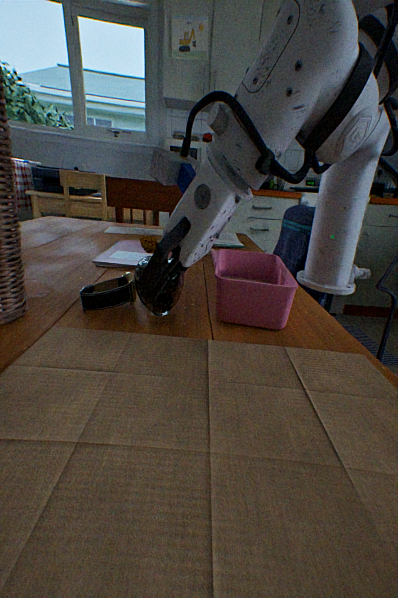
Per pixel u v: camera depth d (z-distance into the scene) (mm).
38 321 353
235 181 292
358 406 254
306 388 269
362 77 248
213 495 170
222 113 264
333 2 213
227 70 2162
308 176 2651
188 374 272
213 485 175
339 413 243
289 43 229
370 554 154
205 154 2236
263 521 160
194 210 290
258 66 247
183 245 306
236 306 376
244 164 271
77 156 2607
